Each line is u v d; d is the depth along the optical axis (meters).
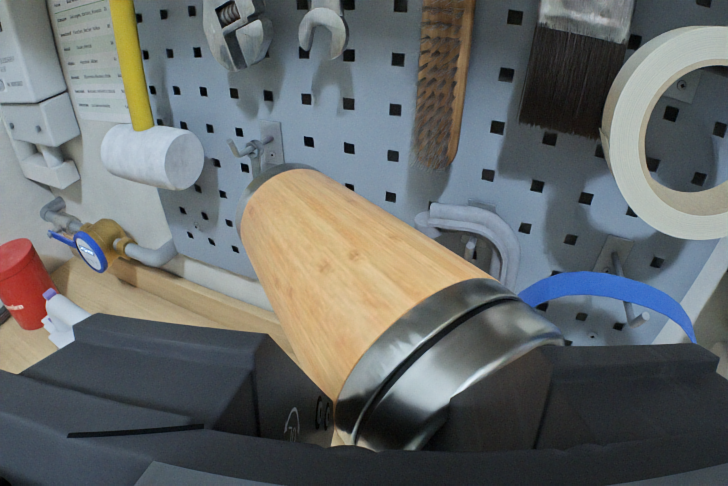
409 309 0.111
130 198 0.512
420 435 0.090
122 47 0.264
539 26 0.173
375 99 0.276
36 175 0.531
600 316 0.307
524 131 0.247
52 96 0.420
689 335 0.206
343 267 0.134
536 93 0.195
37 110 0.405
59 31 0.373
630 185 0.173
